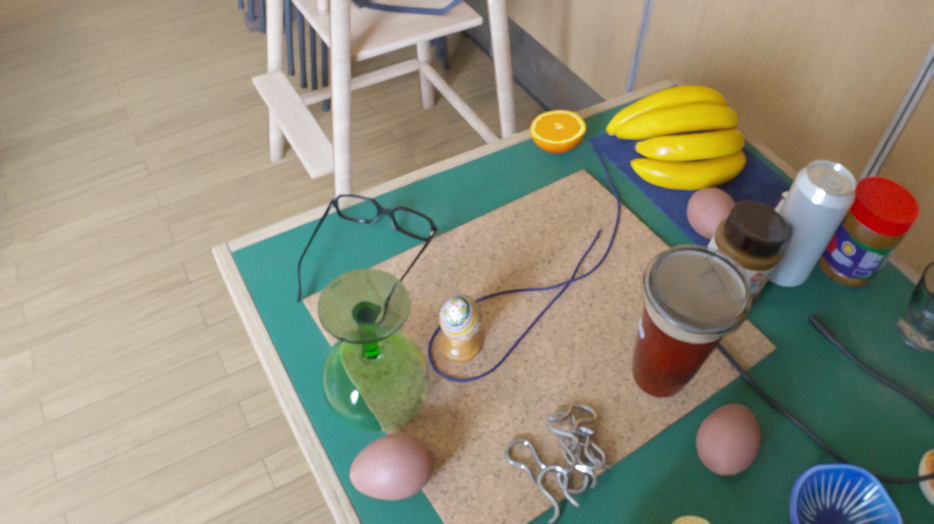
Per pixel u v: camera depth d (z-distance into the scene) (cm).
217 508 131.2
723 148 88.6
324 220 86.9
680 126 89.3
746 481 65.6
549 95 207.5
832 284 82.3
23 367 149.7
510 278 81.0
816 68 122.8
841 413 70.6
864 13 109.8
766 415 70.4
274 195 188.1
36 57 231.5
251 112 211.7
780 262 78.9
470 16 146.1
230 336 157.8
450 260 82.6
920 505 63.7
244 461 137.9
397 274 81.0
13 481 131.8
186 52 233.2
